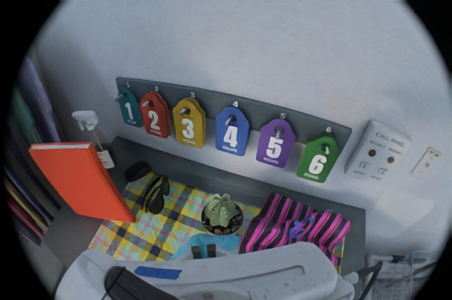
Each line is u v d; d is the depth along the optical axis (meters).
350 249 0.532
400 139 0.386
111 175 0.673
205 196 0.650
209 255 0.200
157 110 0.557
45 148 0.333
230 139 0.566
